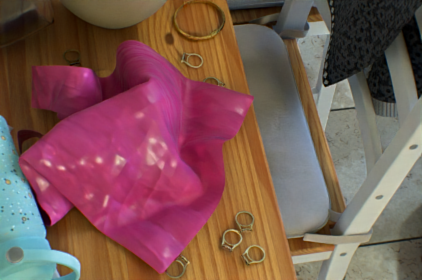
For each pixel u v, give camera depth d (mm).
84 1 946
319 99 1720
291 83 1360
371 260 1737
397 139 1057
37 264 814
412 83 1071
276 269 902
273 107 1326
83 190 882
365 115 1199
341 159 1859
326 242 1242
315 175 1268
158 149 896
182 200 930
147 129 889
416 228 1785
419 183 1844
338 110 1929
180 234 900
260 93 1338
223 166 930
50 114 980
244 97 996
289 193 1246
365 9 1118
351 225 1208
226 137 953
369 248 1751
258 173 962
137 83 930
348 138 1890
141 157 892
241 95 998
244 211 932
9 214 824
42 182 875
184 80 1015
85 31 1048
